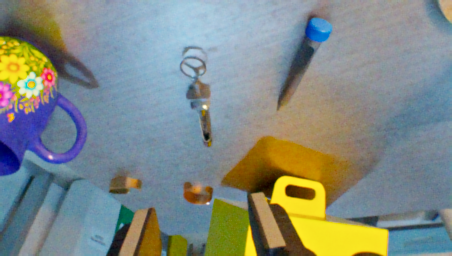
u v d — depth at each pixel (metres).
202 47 0.292
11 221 2.139
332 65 0.302
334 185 0.501
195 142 0.420
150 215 0.113
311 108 0.354
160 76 0.325
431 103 0.339
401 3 0.248
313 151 0.425
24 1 0.262
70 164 0.485
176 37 0.285
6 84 0.241
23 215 2.130
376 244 0.435
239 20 0.267
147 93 0.347
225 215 0.450
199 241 3.531
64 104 0.321
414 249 2.574
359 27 0.267
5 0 0.262
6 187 2.596
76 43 0.295
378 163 0.441
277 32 0.275
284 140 0.407
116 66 0.316
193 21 0.270
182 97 0.349
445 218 1.263
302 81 0.321
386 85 0.320
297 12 0.259
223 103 0.354
